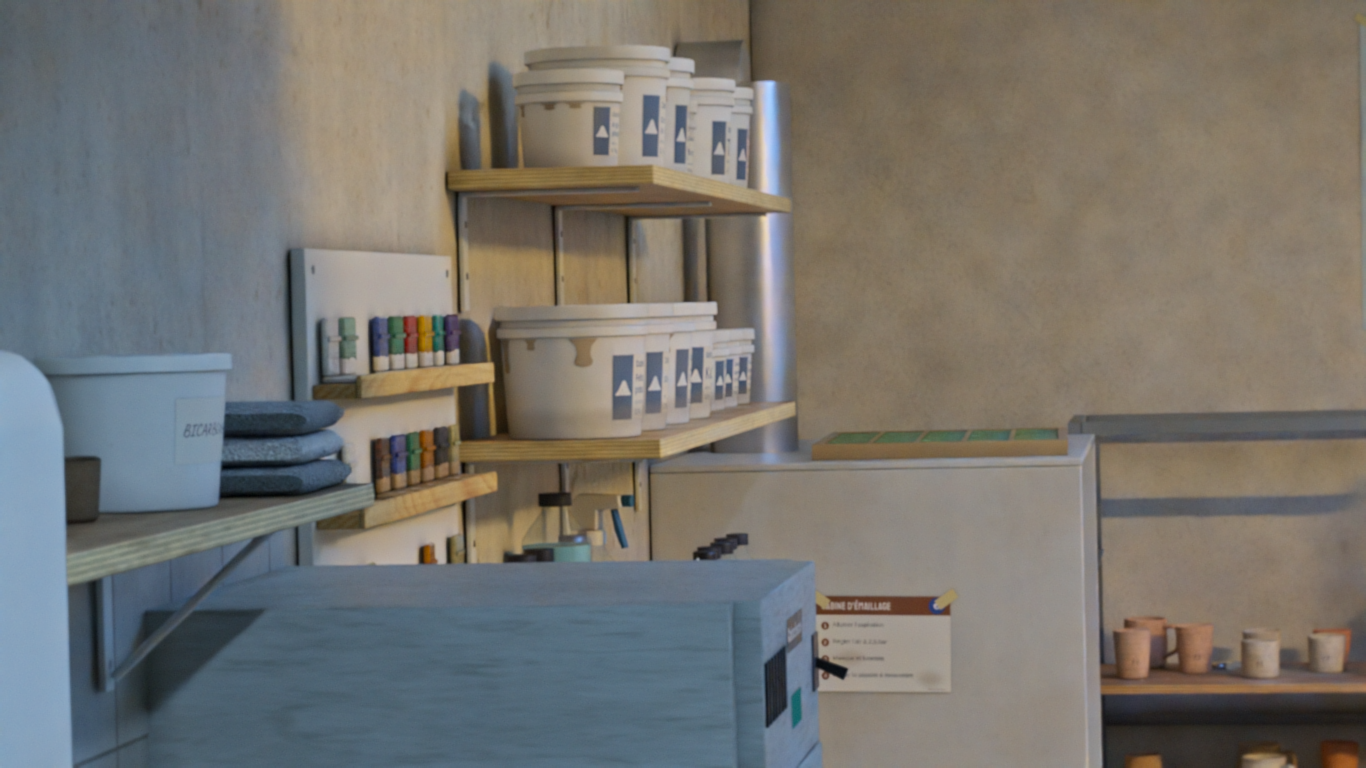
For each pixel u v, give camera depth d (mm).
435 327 3631
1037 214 6587
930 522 5182
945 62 6605
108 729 2555
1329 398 6514
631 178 3789
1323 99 6500
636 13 5247
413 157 3665
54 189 2483
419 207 3693
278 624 2636
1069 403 6588
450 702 2617
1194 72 6535
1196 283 6545
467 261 3896
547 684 2605
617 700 2598
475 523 3952
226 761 2645
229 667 2642
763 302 5594
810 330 6658
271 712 2638
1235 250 6532
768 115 5595
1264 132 6519
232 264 2957
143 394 2231
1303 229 6512
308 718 2634
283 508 2307
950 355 6619
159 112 2749
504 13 4192
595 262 4820
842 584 5204
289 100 3164
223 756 2645
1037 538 5158
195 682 2647
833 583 5206
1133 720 6553
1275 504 6535
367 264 3374
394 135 3575
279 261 3112
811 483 5207
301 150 3204
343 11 3366
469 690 2615
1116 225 6565
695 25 5895
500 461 3879
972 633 5177
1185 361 6553
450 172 3819
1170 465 6563
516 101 3890
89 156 2562
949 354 6619
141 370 2225
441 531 3686
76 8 2544
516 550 4182
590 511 4331
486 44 4074
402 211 3612
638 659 2594
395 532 3470
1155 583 6574
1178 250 6548
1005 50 6587
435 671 2618
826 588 5208
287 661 2635
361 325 3343
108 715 2556
